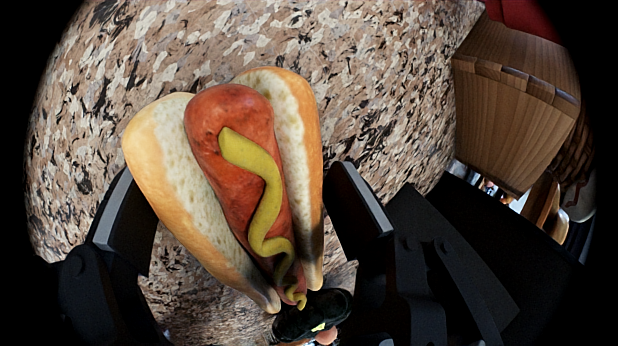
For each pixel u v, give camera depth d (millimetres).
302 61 73
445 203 225
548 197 116
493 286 102
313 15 62
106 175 51
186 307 128
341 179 71
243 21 52
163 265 92
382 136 125
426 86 120
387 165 147
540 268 76
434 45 100
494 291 99
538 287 67
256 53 62
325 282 235
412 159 164
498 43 81
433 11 81
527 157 101
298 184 53
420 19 82
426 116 140
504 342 64
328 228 154
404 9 74
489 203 171
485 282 109
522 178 122
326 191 82
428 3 76
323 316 171
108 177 52
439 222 154
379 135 123
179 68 51
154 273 91
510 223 135
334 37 72
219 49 55
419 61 102
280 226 55
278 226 55
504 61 76
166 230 82
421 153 168
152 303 104
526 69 59
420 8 77
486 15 95
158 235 81
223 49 55
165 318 124
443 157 209
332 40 72
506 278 108
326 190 82
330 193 78
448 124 171
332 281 246
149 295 98
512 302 81
